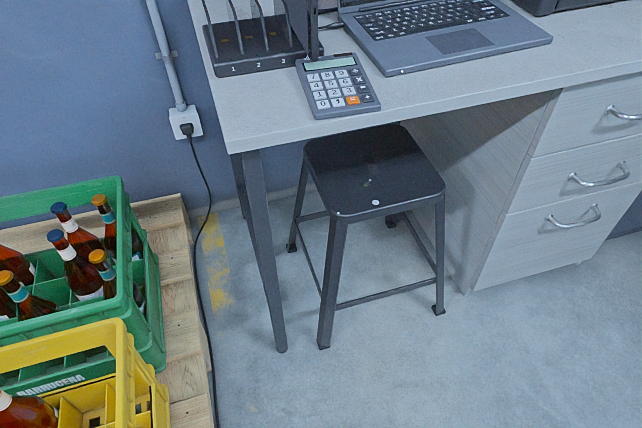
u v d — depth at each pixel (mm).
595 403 1123
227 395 1136
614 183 1079
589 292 1337
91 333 775
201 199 1497
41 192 988
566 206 1090
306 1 663
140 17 1048
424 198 962
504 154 989
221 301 1320
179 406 979
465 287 1308
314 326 1264
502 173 1012
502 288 1347
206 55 793
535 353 1209
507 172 993
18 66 1047
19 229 1324
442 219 1034
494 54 779
